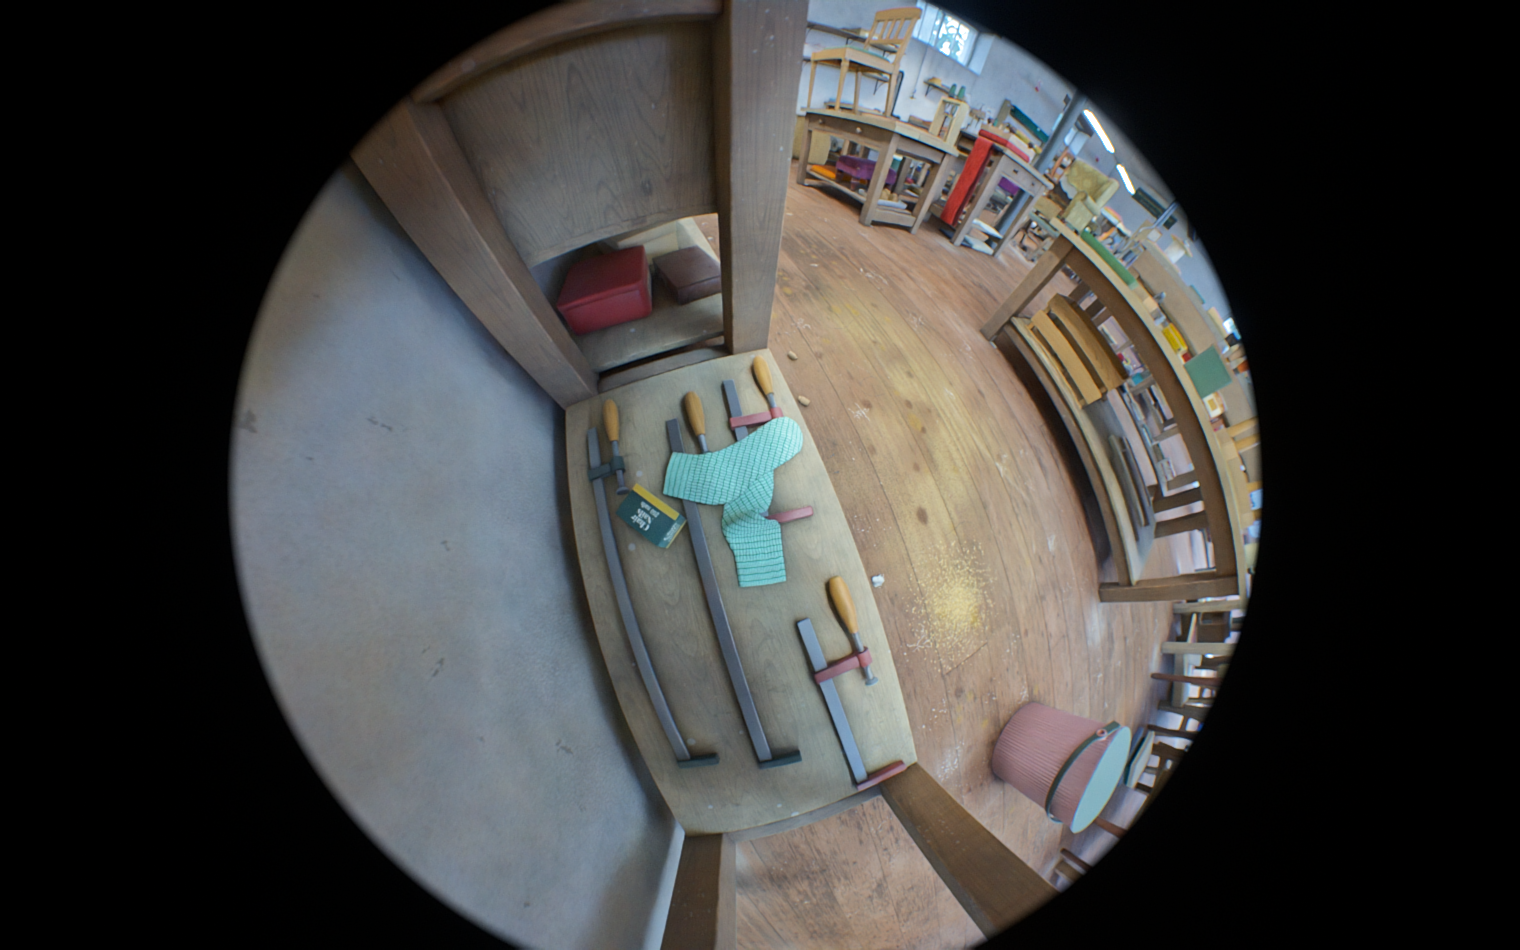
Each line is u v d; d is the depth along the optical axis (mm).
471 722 130
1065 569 570
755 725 316
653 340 539
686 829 248
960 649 516
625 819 217
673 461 431
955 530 615
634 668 349
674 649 362
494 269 193
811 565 406
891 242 1115
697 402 458
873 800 386
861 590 395
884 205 1079
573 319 496
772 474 441
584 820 161
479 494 265
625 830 199
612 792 239
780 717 331
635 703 330
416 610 130
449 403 226
